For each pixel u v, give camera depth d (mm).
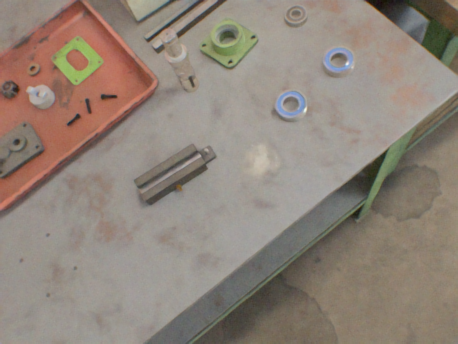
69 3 843
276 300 1397
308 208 665
